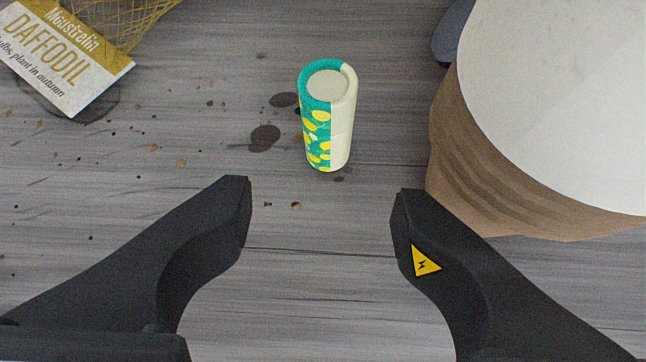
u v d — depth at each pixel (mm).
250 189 126
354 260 185
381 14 246
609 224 99
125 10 253
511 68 78
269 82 228
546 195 95
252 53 237
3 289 185
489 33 83
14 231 196
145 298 81
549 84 71
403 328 172
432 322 173
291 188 201
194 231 100
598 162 74
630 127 64
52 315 76
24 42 229
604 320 171
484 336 83
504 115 86
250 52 237
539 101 75
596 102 65
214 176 205
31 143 216
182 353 65
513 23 74
